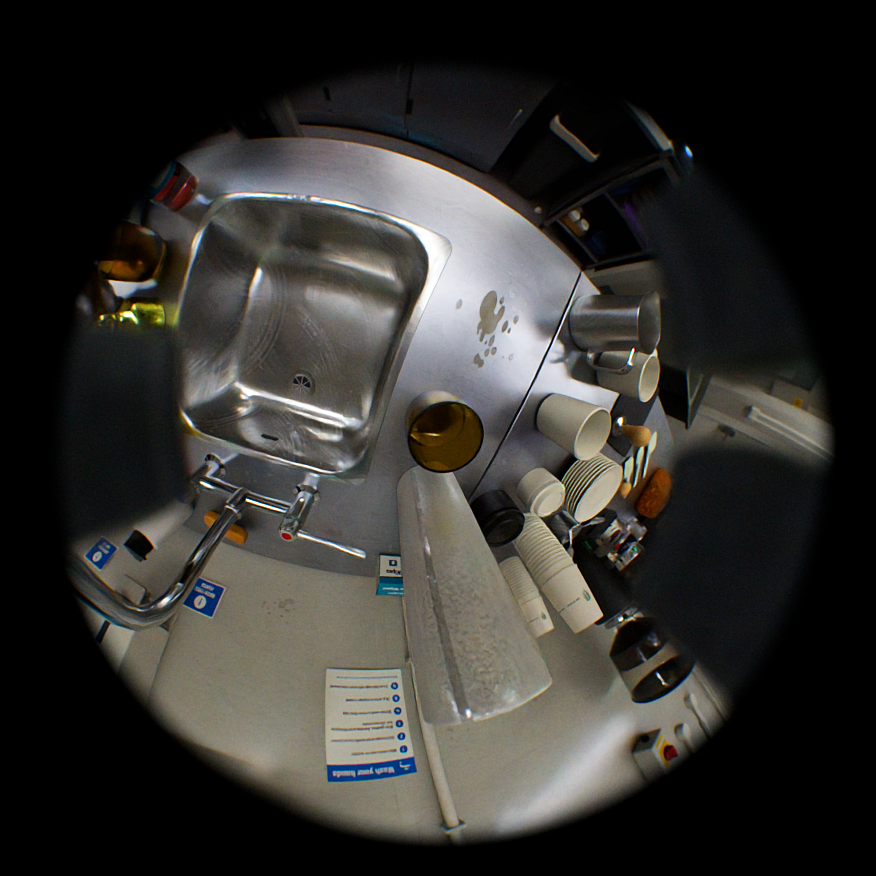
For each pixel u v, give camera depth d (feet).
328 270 0.757
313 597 1.026
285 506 0.709
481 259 0.565
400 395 0.771
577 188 1.249
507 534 1.040
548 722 0.533
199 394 0.589
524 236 0.525
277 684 0.429
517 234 0.519
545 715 0.591
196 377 0.539
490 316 0.687
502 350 0.768
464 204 0.431
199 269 0.278
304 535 0.668
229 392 0.812
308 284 0.775
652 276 1.599
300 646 0.697
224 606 0.600
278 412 1.008
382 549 1.197
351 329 0.978
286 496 0.856
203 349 0.521
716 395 2.574
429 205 0.419
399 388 0.757
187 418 0.518
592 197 1.098
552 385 0.901
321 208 0.341
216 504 0.756
